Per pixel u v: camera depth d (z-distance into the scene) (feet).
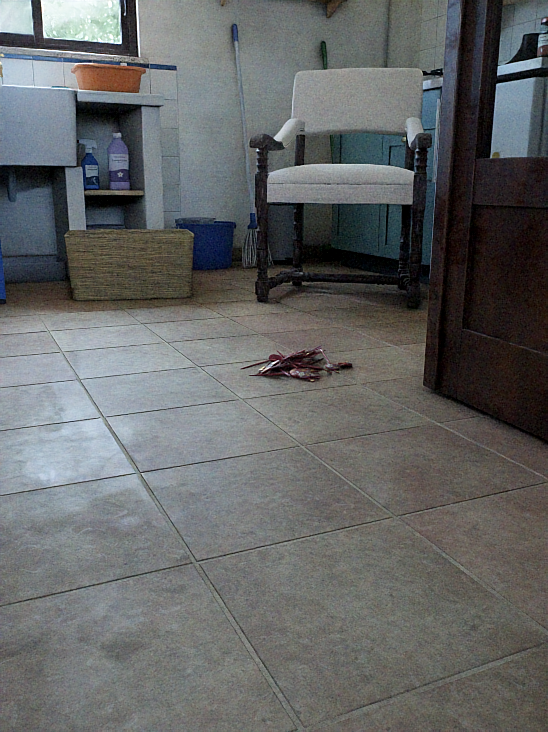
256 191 8.742
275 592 2.684
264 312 8.402
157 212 11.162
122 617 2.523
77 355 6.280
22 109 9.856
